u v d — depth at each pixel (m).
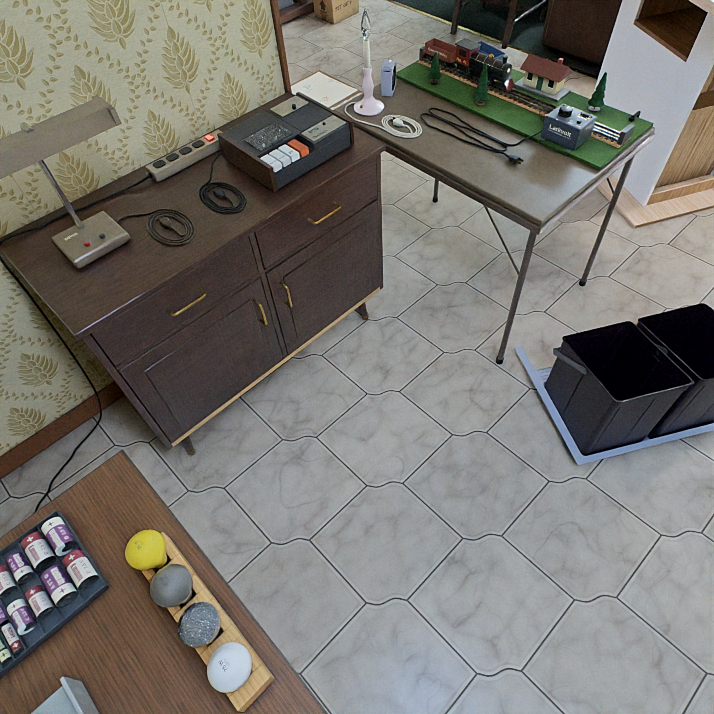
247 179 1.519
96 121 1.144
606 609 1.547
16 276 1.516
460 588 1.596
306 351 2.136
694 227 2.440
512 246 2.428
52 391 1.824
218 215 1.433
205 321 1.494
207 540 1.715
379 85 1.937
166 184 1.522
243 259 1.460
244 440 1.917
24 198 1.415
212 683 0.728
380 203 1.758
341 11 3.775
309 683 1.475
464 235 2.485
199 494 1.806
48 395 1.822
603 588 1.580
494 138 1.707
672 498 1.725
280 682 0.817
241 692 0.781
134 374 1.421
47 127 1.111
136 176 1.550
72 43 1.295
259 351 1.746
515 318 2.184
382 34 3.677
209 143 1.575
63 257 1.363
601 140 1.659
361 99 1.888
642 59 2.301
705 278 2.260
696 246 2.371
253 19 1.575
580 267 2.332
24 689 0.830
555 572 1.611
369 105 1.819
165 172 1.524
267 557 1.675
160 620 0.876
